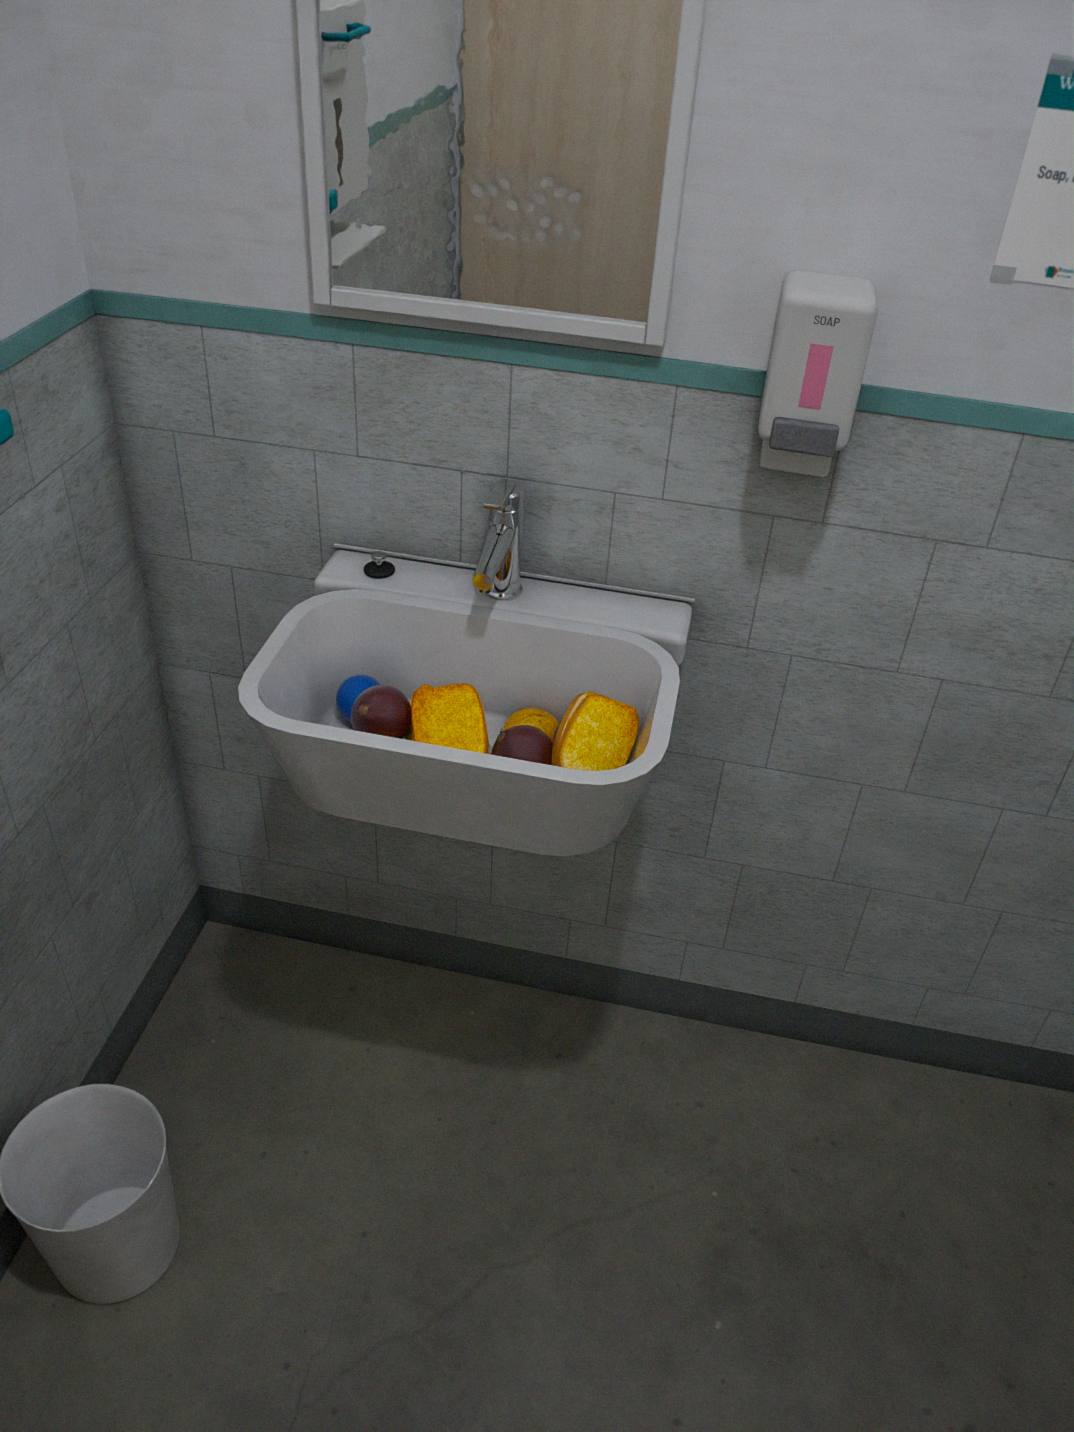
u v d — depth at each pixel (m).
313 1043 1.924
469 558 1.524
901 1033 1.917
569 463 1.410
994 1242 1.701
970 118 1.098
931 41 1.066
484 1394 1.496
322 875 1.976
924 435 1.296
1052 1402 1.518
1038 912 1.692
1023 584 1.381
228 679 1.745
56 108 1.269
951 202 1.148
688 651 1.541
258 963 2.052
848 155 1.142
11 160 1.210
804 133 1.138
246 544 1.585
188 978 2.016
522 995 2.029
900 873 1.702
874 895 1.739
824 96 1.114
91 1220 1.650
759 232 1.205
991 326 1.213
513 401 1.376
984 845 1.637
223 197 1.299
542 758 1.341
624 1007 2.020
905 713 1.529
